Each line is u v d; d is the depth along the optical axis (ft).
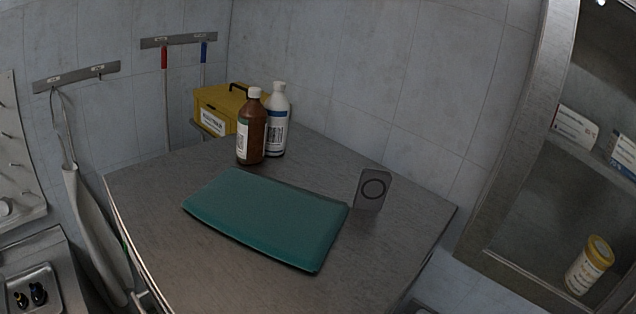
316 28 3.056
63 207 3.004
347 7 2.701
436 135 2.508
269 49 3.670
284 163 2.469
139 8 2.856
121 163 3.667
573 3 0.711
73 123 2.791
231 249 1.543
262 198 1.919
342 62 2.977
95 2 2.315
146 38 3.154
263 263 1.497
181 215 1.698
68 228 3.155
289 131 3.060
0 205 1.731
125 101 3.344
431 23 2.186
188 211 1.716
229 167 2.192
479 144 2.231
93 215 3.438
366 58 2.766
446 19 2.077
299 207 1.899
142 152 3.909
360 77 2.887
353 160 2.702
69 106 2.653
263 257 1.536
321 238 1.649
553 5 0.800
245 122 2.150
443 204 2.253
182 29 3.531
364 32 2.678
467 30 1.985
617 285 0.747
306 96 3.477
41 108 2.298
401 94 2.634
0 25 1.301
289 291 1.358
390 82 2.674
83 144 3.029
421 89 2.476
